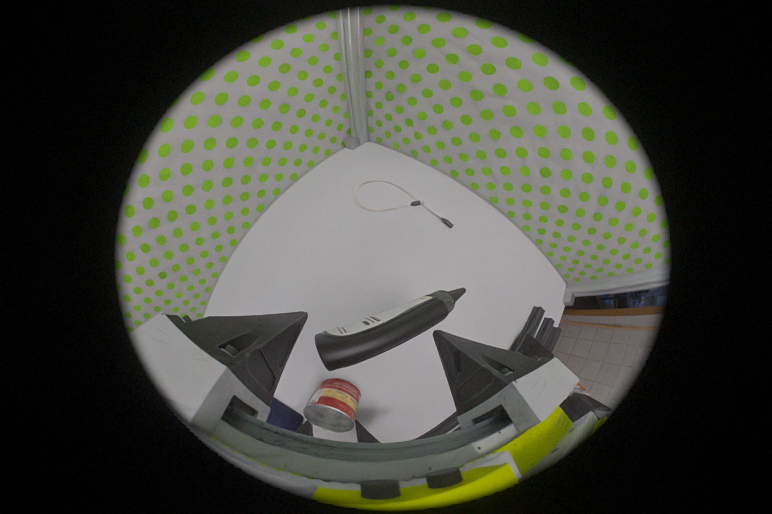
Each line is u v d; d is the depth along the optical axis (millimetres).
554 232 250
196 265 173
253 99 74
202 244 176
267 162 224
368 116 294
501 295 295
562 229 223
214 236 203
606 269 140
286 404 190
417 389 234
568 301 268
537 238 312
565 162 115
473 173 307
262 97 84
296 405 195
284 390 206
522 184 234
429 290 292
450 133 241
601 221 112
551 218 233
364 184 348
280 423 114
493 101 115
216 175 133
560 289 306
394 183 345
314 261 295
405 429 193
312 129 246
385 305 281
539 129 106
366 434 119
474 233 329
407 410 215
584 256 199
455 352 62
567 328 610
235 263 279
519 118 115
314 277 287
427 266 304
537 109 75
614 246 99
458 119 196
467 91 122
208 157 91
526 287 302
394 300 284
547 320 266
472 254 316
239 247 291
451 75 101
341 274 292
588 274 208
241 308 252
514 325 277
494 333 272
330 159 372
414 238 317
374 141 390
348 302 279
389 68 122
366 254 304
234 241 272
